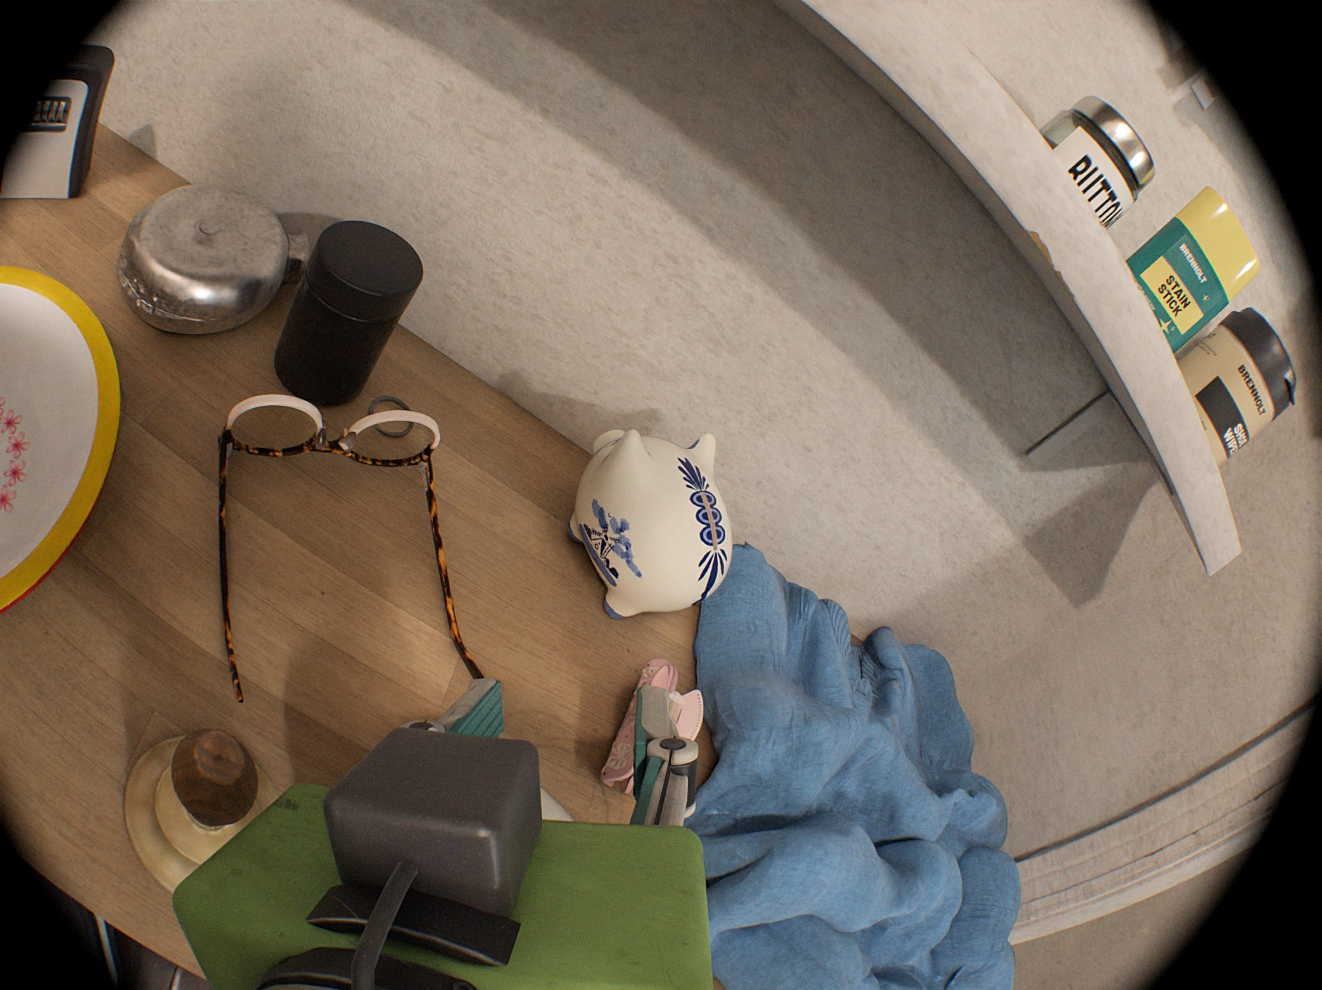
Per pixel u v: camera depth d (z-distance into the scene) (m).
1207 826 0.293
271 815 0.109
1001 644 0.601
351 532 0.344
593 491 0.402
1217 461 0.296
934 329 0.398
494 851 0.087
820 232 0.371
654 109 0.336
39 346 0.224
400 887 0.080
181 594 0.257
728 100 0.325
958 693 0.651
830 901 0.301
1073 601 0.544
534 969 0.076
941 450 0.461
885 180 0.339
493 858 0.087
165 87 0.327
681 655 0.454
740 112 0.329
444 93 0.340
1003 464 0.458
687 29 0.298
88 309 0.238
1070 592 0.536
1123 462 0.429
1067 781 0.463
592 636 0.414
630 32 0.304
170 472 0.283
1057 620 0.565
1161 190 0.281
